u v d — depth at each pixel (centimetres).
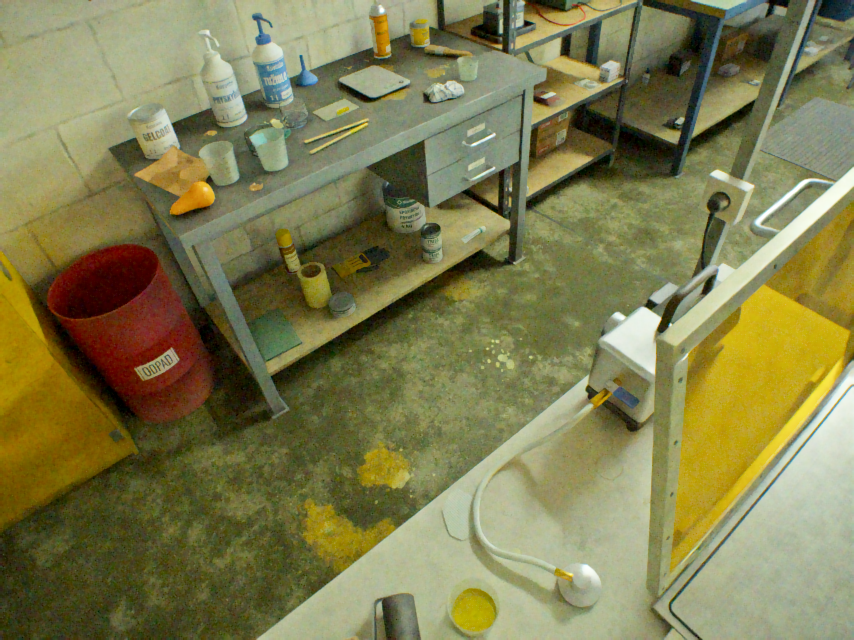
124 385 189.8
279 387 214.6
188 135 176.6
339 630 79.4
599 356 94.3
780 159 297.6
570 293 238.1
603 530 86.6
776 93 94.7
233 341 209.8
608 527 86.9
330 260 238.5
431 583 83.1
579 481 92.6
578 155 291.1
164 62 173.2
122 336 173.3
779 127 319.5
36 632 157.3
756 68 339.5
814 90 350.6
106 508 184.0
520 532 87.5
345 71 201.8
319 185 162.3
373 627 76.7
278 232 221.8
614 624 77.2
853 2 325.1
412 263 233.1
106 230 190.7
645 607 78.4
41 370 155.0
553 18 230.5
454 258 233.4
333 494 182.3
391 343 226.0
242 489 185.7
